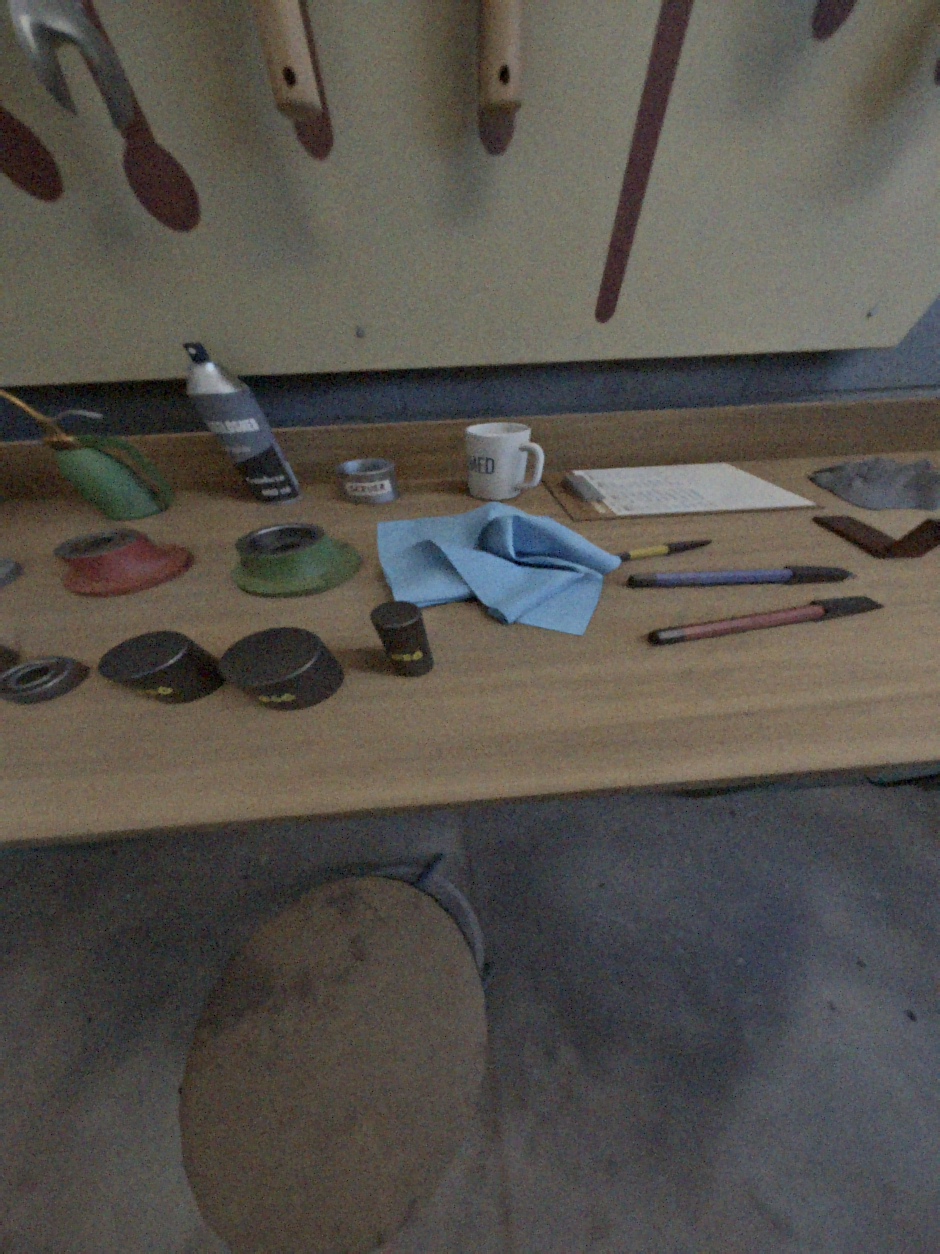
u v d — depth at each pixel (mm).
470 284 352
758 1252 483
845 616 270
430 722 209
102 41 216
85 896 817
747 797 939
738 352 421
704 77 264
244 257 325
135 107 257
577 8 239
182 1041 644
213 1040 362
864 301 389
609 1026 642
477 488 460
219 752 198
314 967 400
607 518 411
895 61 265
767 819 897
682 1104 576
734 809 917
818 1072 596
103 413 453
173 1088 604
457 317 373
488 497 465
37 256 314
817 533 373
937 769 656
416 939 416
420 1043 356
